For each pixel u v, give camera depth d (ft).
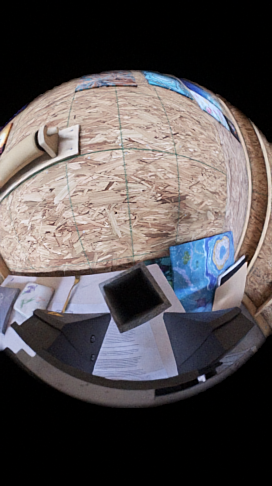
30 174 0.552
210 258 1.416
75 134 0.500
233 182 1.059
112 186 0.919
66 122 0.379
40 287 0.766
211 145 0.709
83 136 0.574
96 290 0.902
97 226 1.077
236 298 1.349
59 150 0.549
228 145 0.623
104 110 0.401
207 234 1.460
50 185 0.750
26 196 0.689
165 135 0.683
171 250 1.326
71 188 0.835
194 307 1.337
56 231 0.994
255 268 1.339
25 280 0.883
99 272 1.368
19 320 0.293
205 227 1.378
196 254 1.376
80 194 0.887
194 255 1.370
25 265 1.072
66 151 0.583
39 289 0.737
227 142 0.584
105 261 1.299
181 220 1.233
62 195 0.841
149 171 0.901
